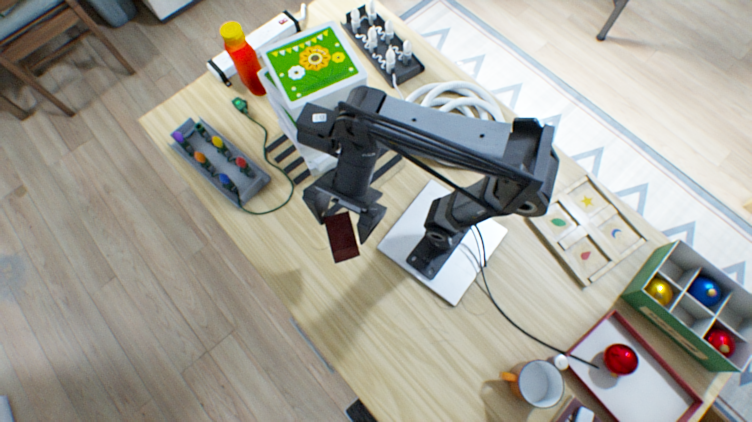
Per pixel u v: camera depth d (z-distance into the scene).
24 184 1.822
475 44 2.037
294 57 0.757
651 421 0.766
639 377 0.795
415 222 0.914
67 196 1.794
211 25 2.135
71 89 2.010
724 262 1.610
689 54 1.995
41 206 1.780
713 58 1.983
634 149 1.804
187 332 1.569
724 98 1.897
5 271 1.675
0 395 1.498
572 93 1.919
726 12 2.092
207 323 1.580
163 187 1.797
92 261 1.682
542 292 0.863
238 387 1.494
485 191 0.593
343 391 1.481
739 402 1.424
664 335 0.825
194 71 2.027
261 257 0.906
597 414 0.776
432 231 0.761
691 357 0.808
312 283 0.883
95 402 1.484
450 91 1.054
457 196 0.695
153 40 2.110
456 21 2.096
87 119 1.941
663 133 1.836
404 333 0.840
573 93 1.918
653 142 1.820
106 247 1.703
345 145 0.596
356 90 0.544
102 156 1.864
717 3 2.116
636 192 1.729
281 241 0.919
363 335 0.841
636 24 2.071
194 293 1.624
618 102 1.901
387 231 0.921
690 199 1.711
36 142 1.902
